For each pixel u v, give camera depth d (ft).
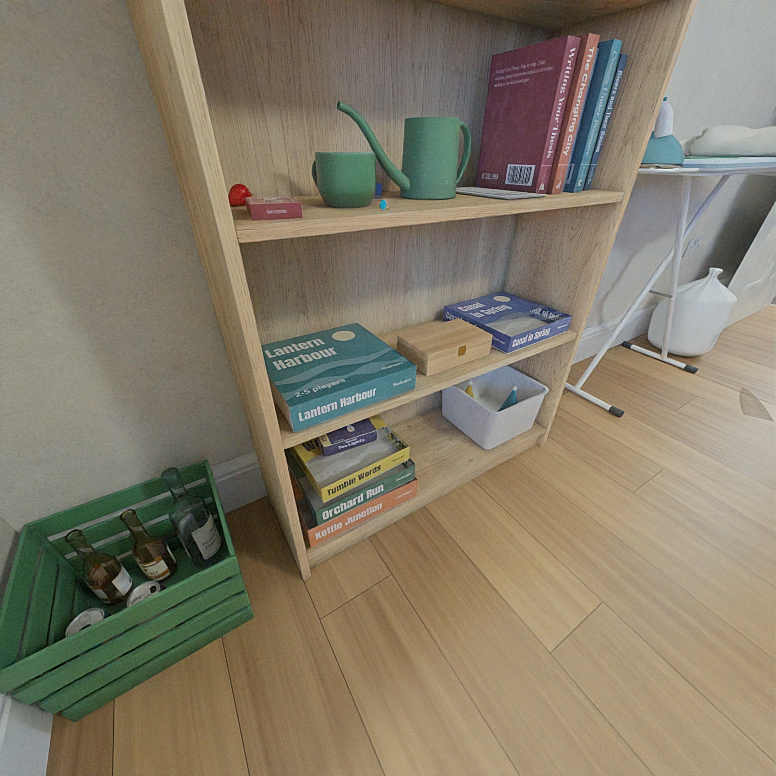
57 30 1.603
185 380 2.615
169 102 1.437
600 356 4.861
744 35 4.186
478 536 3.145
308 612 2.624
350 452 3.013
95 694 2.118
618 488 3.605
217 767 1.975
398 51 2.270
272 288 2.545
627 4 2.283
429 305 3.426
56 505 2.551
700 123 4.550
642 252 5.322
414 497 3.152
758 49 4.460
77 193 1.869
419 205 1.989
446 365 2.709
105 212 1.959
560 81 2.133
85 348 2.201
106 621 1.863
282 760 1.997
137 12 1.437
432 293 3.374
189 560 2.937
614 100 2.485
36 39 1.585
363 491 2.724
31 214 1.819
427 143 2.057
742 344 6.319
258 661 2.375
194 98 1.168
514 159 2.505
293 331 2.790
